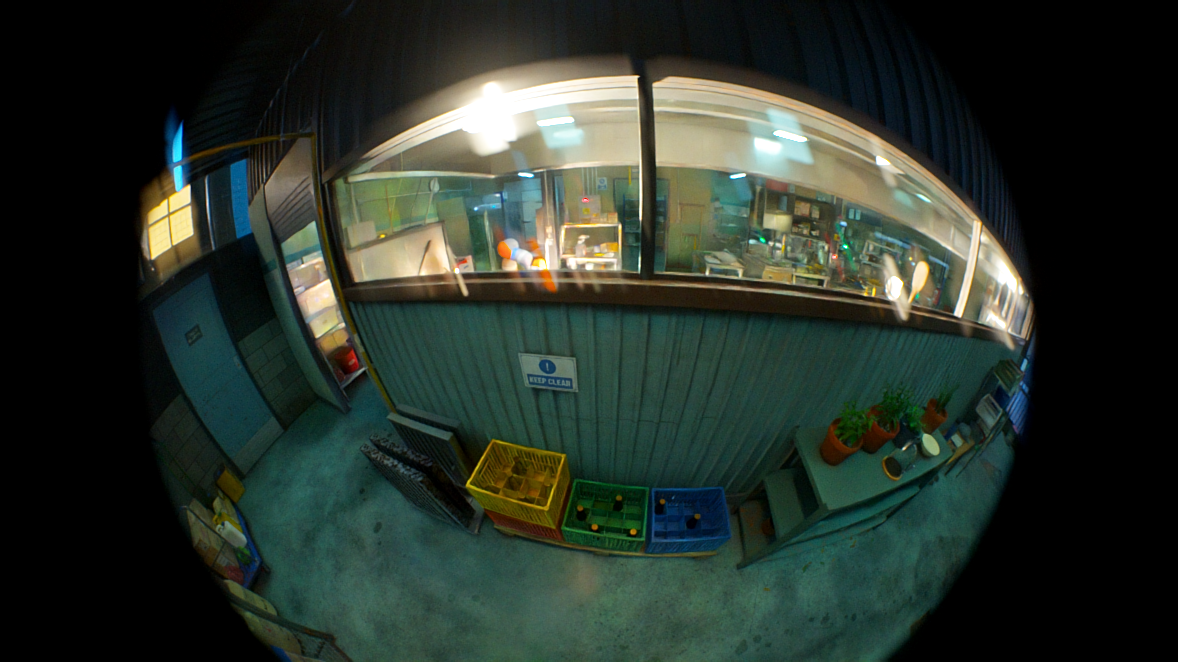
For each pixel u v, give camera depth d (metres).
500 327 0.943
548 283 0.795
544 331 0.911
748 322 0.743
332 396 1.866
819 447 0.719
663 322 0.816
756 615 0.584
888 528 0.571
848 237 6.291
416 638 0.490
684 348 0.845
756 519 1.031
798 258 2.622
